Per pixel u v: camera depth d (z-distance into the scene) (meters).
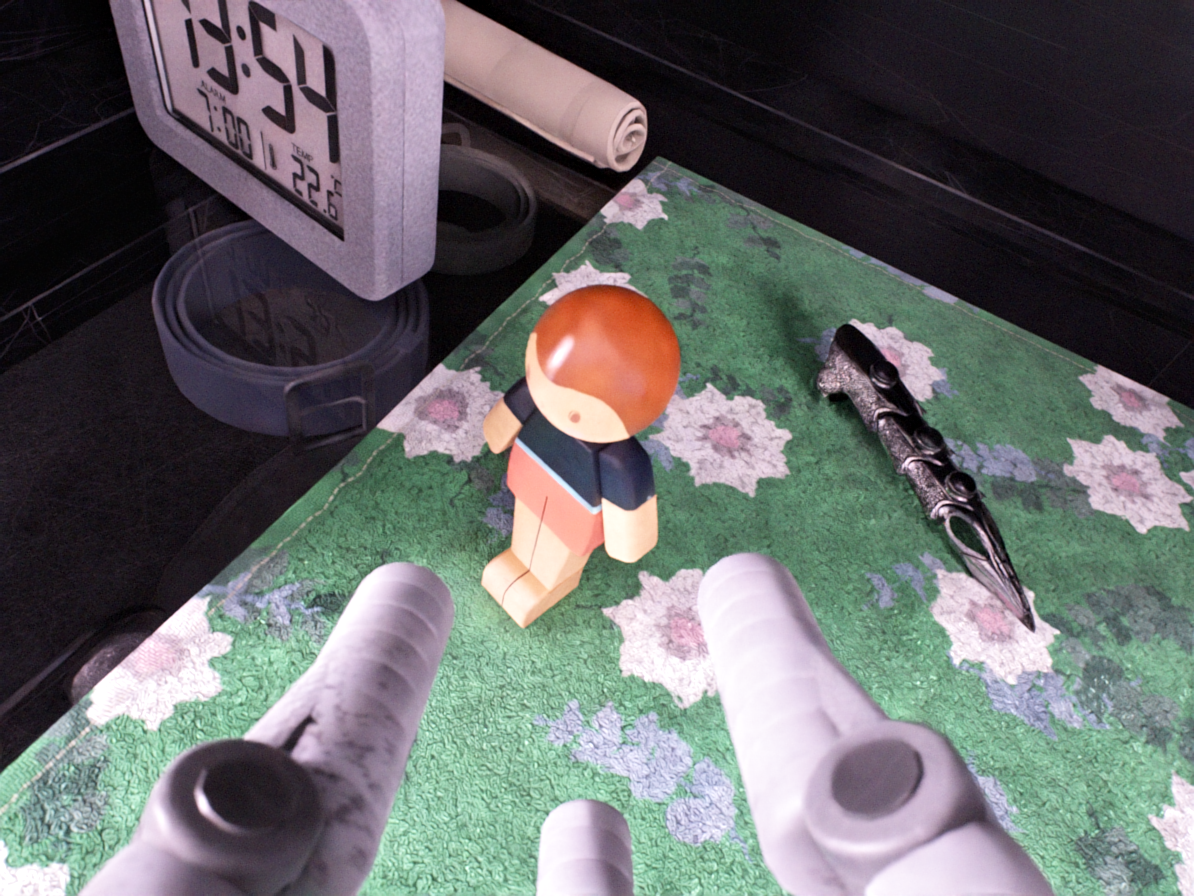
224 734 0.194
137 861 0.066
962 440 0.297
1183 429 0.321
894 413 0.272
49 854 0.174
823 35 0.443
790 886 0.078
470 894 0.183
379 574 0.117
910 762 0.070
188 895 0.064
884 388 0.274
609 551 0.193
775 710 0.087
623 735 0.210
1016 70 0.411
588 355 0.155
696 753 0.211
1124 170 0.414
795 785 0.077
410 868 0.184
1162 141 0.400
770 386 0.297
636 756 0.208
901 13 0.419
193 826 0.068
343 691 0.091
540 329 0.162
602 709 0.213
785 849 0.077
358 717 0.088
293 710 0.088
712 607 0.112
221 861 0.066
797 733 0.083
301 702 0.089
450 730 0.204
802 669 0.092
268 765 0.075
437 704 0.207
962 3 0.404
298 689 0.092
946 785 0.067
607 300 0.159
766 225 0.357
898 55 0.432
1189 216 0.413
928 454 0.264
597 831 0.127
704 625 0.113
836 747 0.077
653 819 0.199
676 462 0.268
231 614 0.212
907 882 0.064
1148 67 0.385
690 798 0.203
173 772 0.071
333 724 0.087
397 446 0.253
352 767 0.082
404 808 0.191
